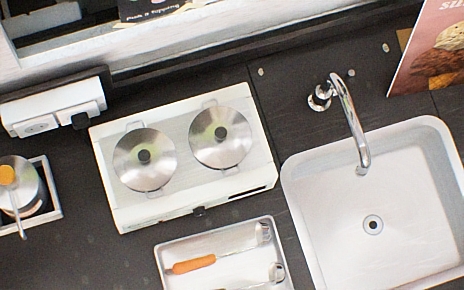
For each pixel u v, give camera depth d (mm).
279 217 1990
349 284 2119
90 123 1893
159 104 2039
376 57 2091
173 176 1873
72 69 1890
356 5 2076
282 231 1983
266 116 2044
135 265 1950
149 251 1959
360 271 2127
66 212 1970
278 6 1917
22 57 1809
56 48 1817
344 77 1939
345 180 2178
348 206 2163
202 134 1855
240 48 2005
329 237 2143
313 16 2064
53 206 1972
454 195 2070
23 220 1916
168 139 1855
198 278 1949
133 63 2005
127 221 1847
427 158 2185
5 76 1806
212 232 1961
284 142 2031
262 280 1954
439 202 2175
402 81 1997
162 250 1958
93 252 1952
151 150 1840
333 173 2181
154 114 1903
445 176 2094
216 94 1920
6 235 1951
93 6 2074
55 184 1984
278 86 2062
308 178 2175
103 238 1961
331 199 2166
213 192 1869
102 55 1869
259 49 2023
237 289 1932
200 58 1996
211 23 1892
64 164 1995
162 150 1843
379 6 2151
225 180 1876
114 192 1859
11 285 1926
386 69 2085
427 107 2068
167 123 1899
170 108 1908
